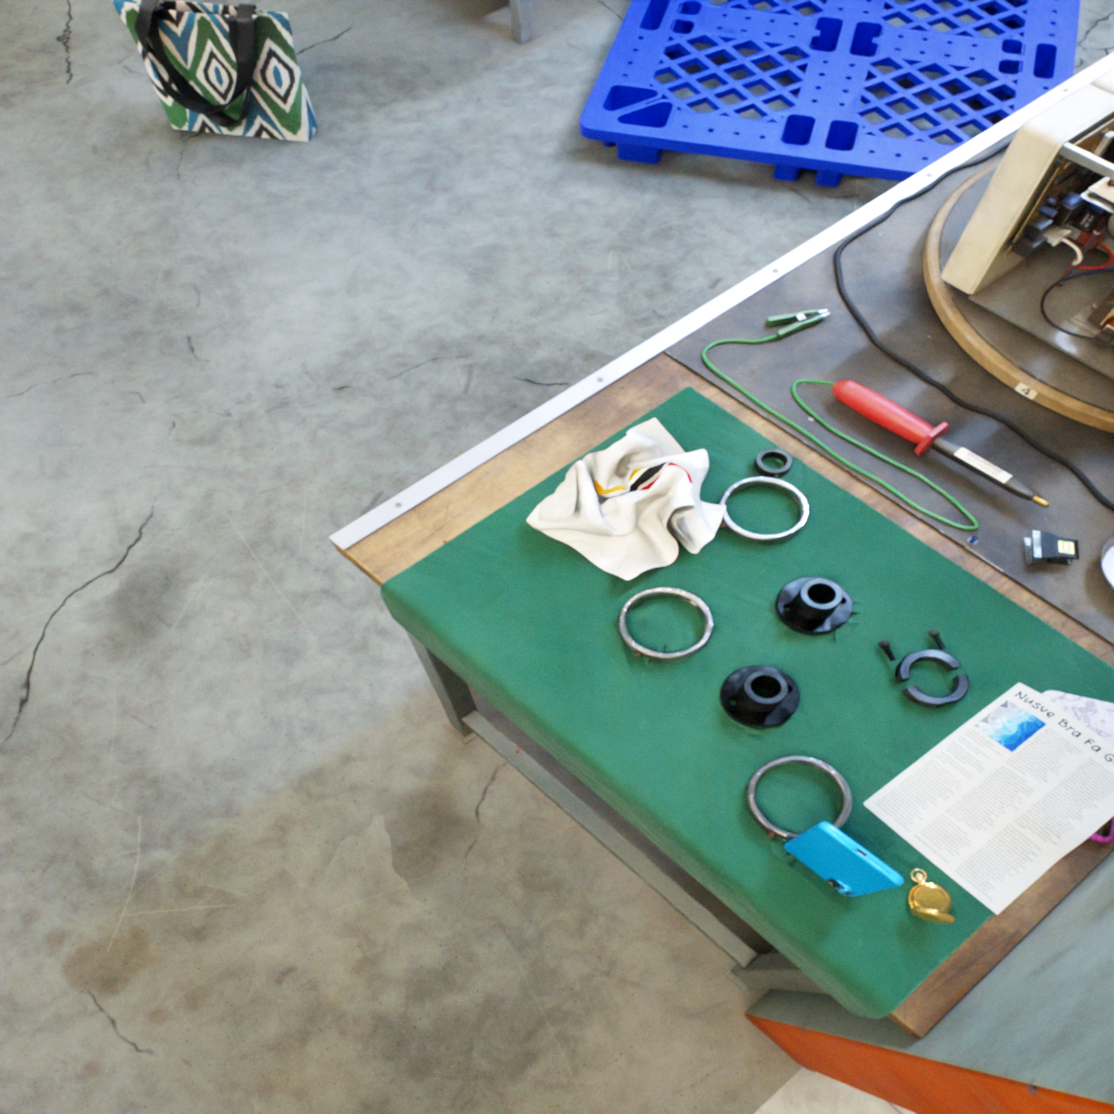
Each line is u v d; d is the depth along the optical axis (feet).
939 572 3.521
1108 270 3.917
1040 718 3.219
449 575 3.526
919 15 9.681
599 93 8.519
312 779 6.091
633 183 8.581
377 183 8.598
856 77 8.601
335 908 5.728
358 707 6.312
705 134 8.262
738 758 3.202
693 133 8.269
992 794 3.134
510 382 7.551
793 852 3.016
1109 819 3.104
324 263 8.151
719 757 3.204
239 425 7.373
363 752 6.171
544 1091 5.278
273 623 6.597
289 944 5.636
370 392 7.513
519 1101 5.256
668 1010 5.462
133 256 8.201
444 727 6.246
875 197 8.482
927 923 2.957
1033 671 3.339
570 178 8.615
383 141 8.855
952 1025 2.731
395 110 9.054
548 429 3.831
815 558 3.551
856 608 3.435
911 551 3.562
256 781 6.087
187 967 5.581
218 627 6.585
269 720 6.274
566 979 5.540
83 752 6.181
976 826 3.091
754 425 3.835
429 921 5.691
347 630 6.569
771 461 3.751
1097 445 3.766
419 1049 5.377
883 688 3.313
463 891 5.770
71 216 8.427
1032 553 3.531
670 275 8.066
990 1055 2.344
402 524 3.631
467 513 3.652
